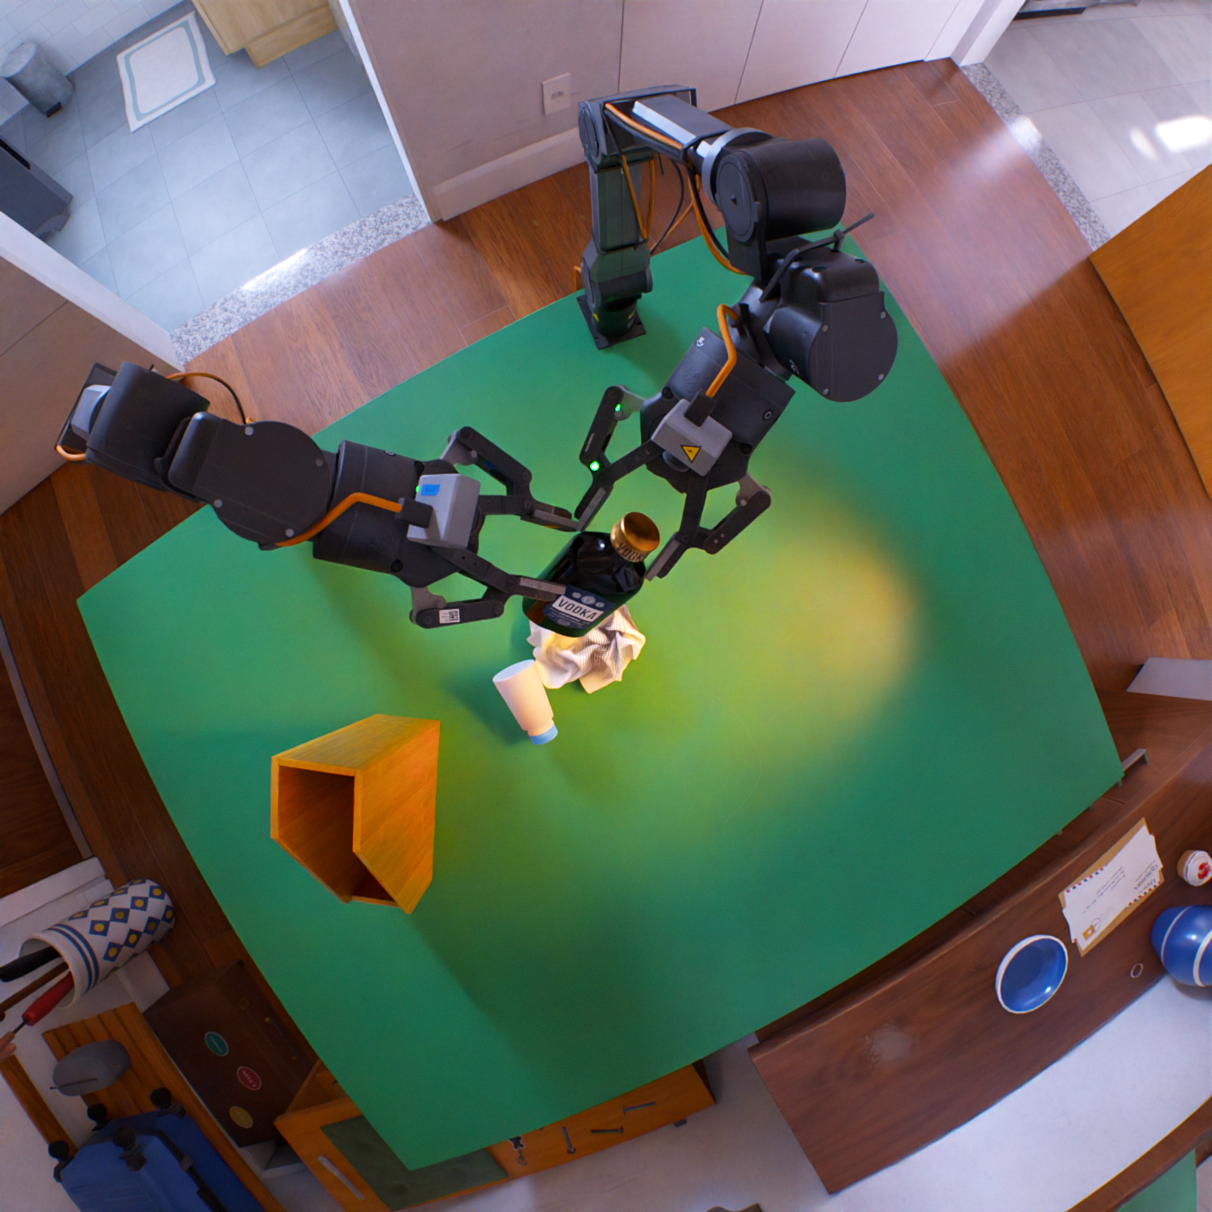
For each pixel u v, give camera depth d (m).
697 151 0.338
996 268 1.734
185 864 1.663
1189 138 1.770
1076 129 1.762
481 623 0.869
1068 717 0.864
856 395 0.319
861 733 0.863
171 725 0.863
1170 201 1.316
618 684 0.866
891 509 0.875
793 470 0.877
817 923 0.853
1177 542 1.701
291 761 0.549
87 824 1.666
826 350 0.298
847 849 0.857
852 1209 0.793
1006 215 1.742
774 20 1.395
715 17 1.326
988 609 0.870
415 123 1.321
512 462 0.404
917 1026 0.847
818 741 0.863
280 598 0.870
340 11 1.463
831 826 0.858
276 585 0.871
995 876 0.855
